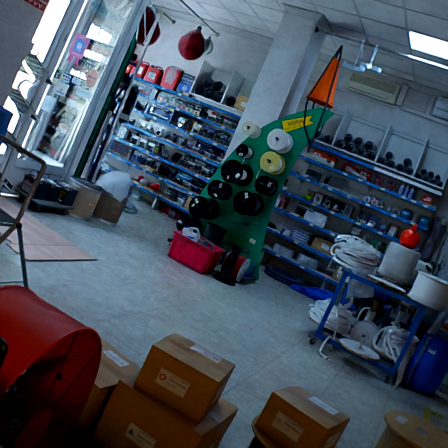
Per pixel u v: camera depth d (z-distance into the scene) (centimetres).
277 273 678.8
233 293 517.5
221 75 881.7
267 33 829.3
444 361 399.6
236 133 646.7
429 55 592.5
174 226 762.9
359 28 615.6
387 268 479.7
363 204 692.6
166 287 445.5
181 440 161.0
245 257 599.3
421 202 662.3
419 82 717.5
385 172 688.9
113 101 678.6
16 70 326.7
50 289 330.0
